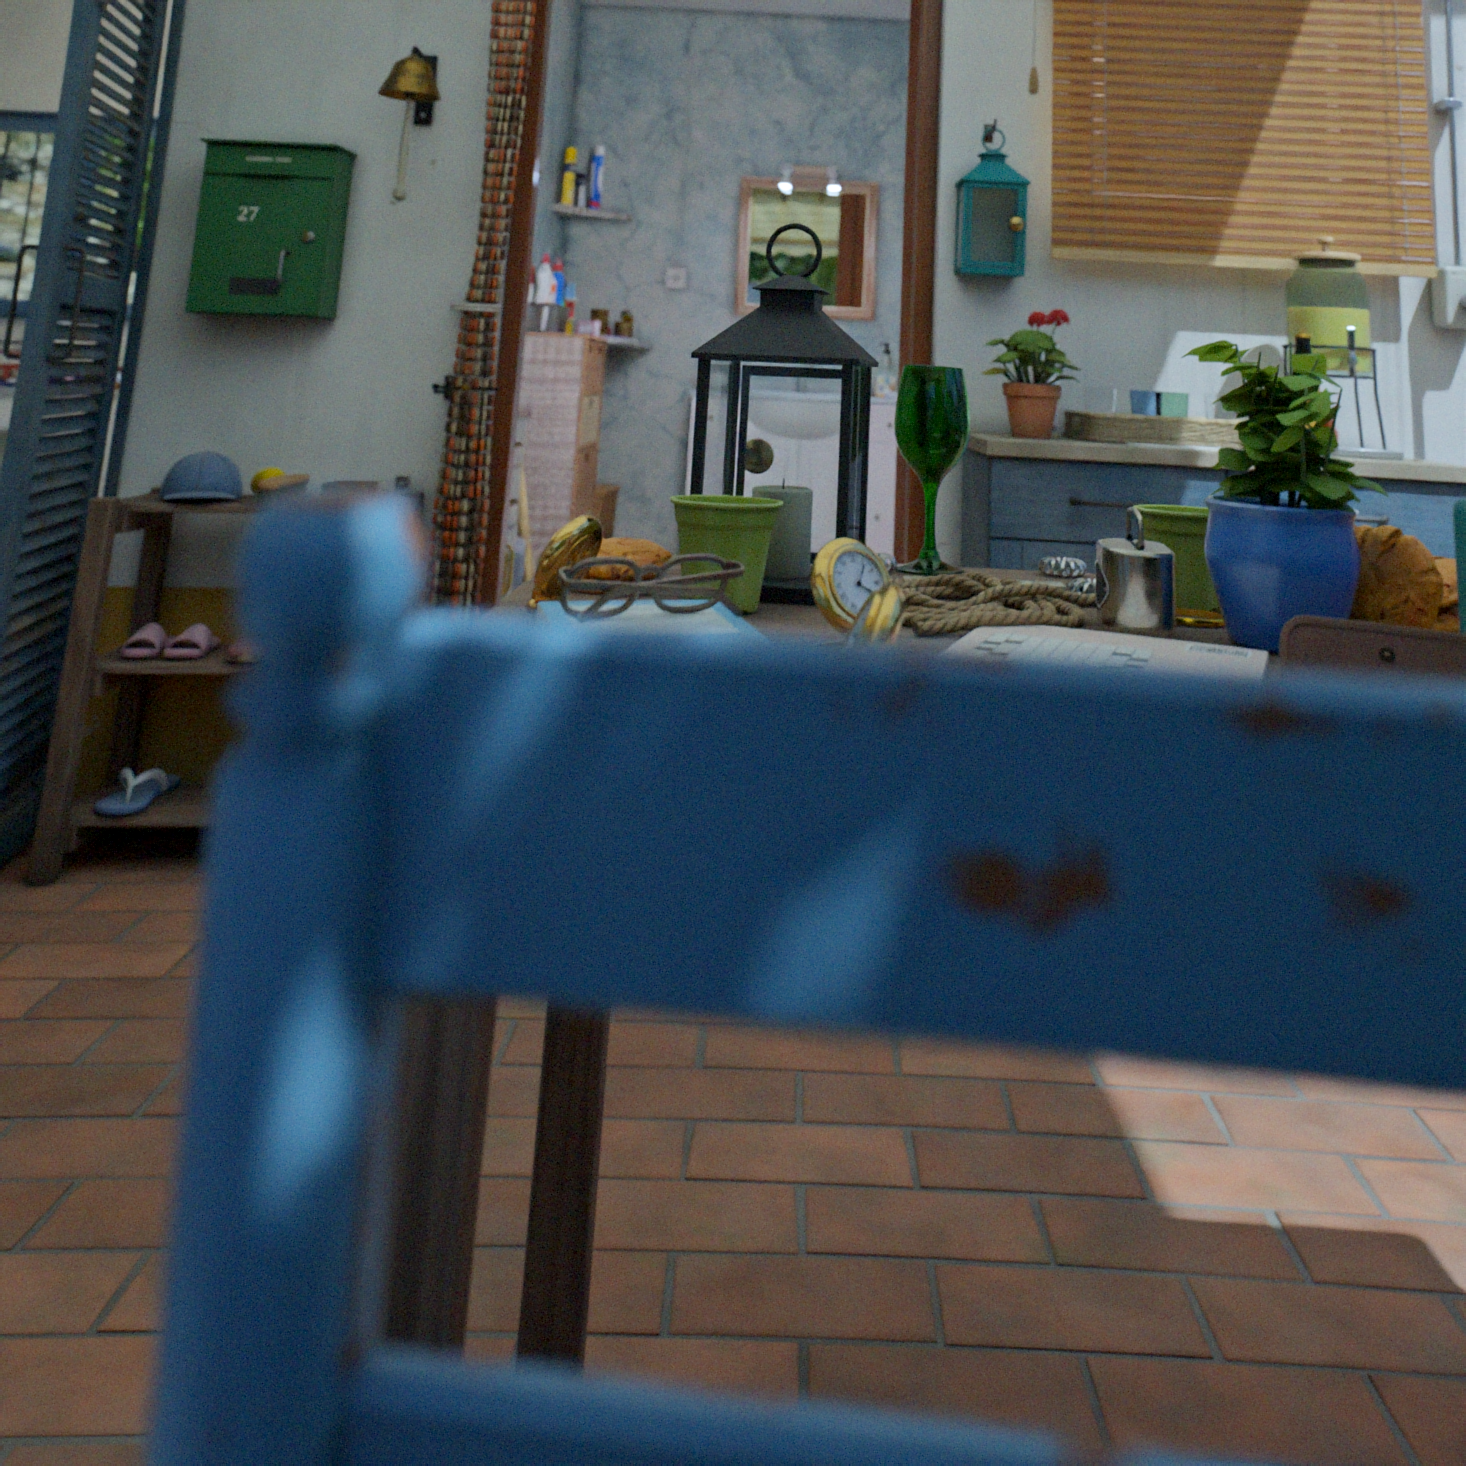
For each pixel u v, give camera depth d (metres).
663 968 0.269
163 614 3.102
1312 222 3.249
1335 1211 1.833
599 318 5.887
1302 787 0.261
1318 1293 1.668
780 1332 1.548
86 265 2.943
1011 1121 1.989
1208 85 3.311
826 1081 2.062
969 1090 2.059
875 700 0.269
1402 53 3.344
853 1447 0.262
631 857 0.271
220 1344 0.262
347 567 0.274
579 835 0.273
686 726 0.272
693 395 5.903
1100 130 3.285
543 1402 0.269
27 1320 1.546
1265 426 1.198
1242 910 0.260
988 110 3.343
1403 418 3.243
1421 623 1.144
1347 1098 2.114
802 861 0.268
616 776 0.273
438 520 3.050
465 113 3.308
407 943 0.275
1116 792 0.263
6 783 2.783
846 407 1.260
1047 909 0.263
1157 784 0.262
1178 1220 1.786
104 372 3.115
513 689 0.277
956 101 3.344
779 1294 1.605
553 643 0.277
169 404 3.178
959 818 0.265
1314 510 1.124
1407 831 0.259
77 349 2.945
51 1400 1.434
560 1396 0.269
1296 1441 1.442
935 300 3.299
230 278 3.103
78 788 3.041
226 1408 0.261
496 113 3.225
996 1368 1.511
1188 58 3.328
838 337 1.288
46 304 2.710
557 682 0.276
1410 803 0.260
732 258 6.355
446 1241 0.749
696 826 0.270
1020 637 1.093
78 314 2.924
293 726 0.270
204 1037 0.269
